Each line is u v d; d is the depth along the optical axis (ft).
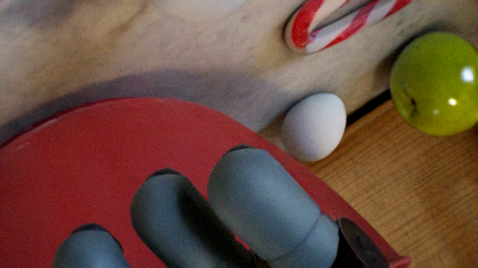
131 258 0.774
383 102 1.819
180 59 1.130
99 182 0.860
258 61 1.283
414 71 1.490
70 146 0.922
